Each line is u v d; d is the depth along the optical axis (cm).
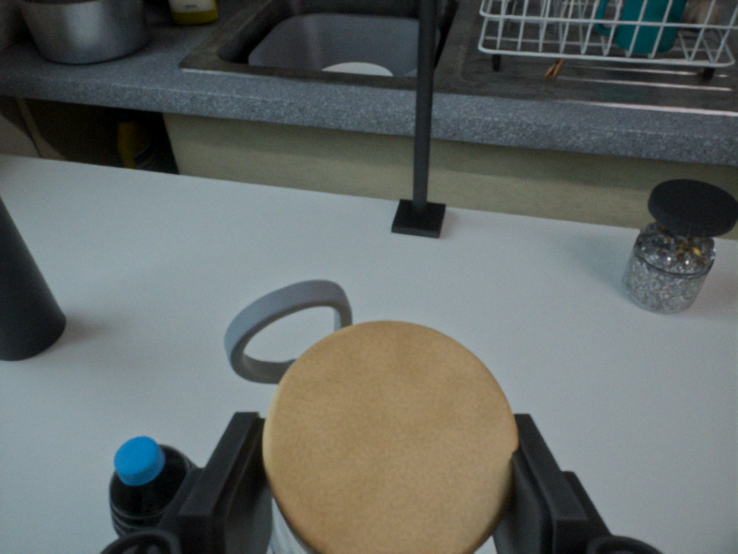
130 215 77.0
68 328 62.5
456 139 79.2
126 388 56.5
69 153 112.3
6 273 53.5
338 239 72.3
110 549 9.0
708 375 55.9
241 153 94.3
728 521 45.8
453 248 70.5
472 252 69.9
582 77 84.4
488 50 86.6
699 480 48.3
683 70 85.7
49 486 49.3
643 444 50.7
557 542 9.3
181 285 66.9
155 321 62.9
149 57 93.3
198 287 66.6
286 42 111.0
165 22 104.5
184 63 90.3
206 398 55.4
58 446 52.1
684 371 56.3
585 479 48.5
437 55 118.1
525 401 54.2
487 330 60.7
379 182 91.7
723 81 82.7
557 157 81.9
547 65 88.4
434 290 65.3
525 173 84.7
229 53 98.1
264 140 91.6
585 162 81.4
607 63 88.2
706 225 53.5
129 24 91.7
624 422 52.4
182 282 67.3
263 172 95.8
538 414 53.2
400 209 74.5
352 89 83.3
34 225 75.9
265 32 110.7
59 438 52.7
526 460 11.1
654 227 60.6
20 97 100.0
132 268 69.3
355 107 79.6
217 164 96.9
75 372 58.1
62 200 79.9
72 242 73.2
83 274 68.7
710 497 47.2
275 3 114.0
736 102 76.8
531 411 53.4
